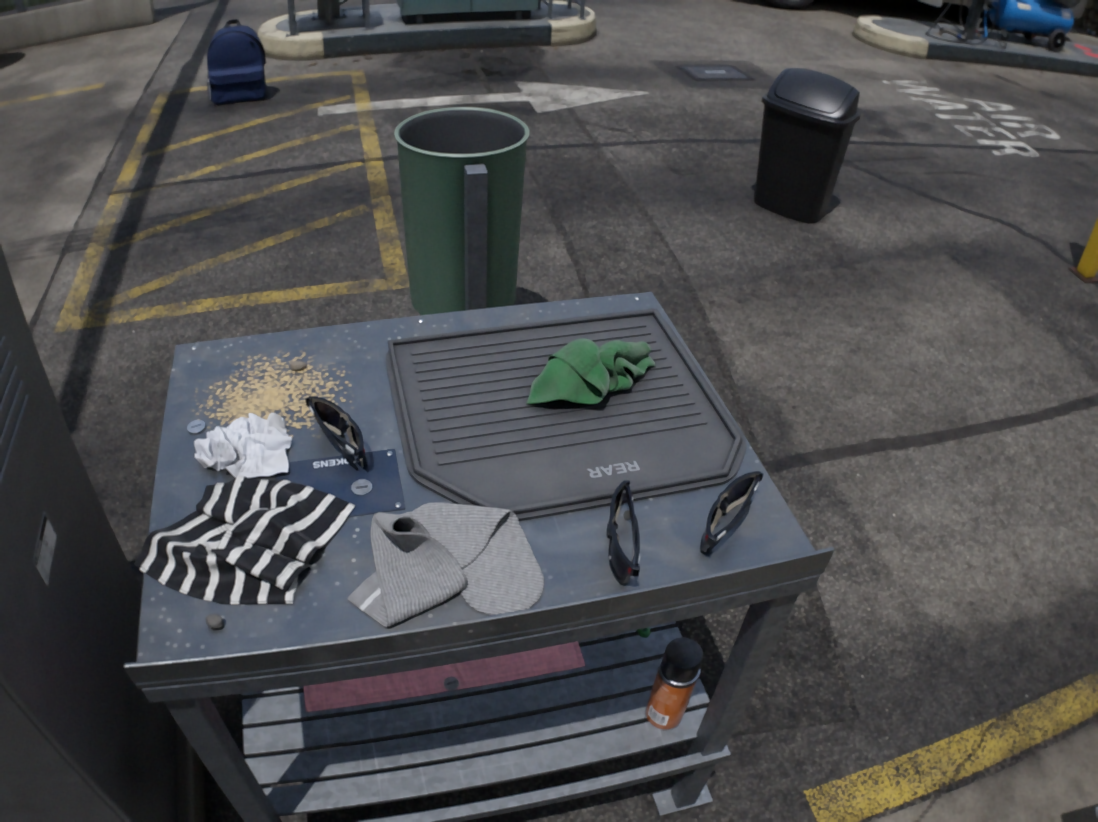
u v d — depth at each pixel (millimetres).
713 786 1461
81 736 923
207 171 3509
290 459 1043
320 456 1050
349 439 1053
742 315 2738
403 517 888
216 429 1033
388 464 1043
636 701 1331
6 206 3261
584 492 1016
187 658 761
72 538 1050
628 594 861
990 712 1570
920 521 2023
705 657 1695
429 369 1190
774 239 3185
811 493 2094
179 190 3354
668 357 1243
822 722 1568
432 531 954
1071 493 2113
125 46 5339
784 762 1500
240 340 1240
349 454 1054
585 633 890
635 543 920
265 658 784
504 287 2241
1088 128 5026
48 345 2450
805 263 3048
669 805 1424
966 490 2117
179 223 3113
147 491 1985
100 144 3801
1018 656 1683
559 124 4034
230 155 3651
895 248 3205
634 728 1291
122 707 1115
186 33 5539
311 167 3542
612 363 1138
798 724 1566
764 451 2215
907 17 7224
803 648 1715
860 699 1612
